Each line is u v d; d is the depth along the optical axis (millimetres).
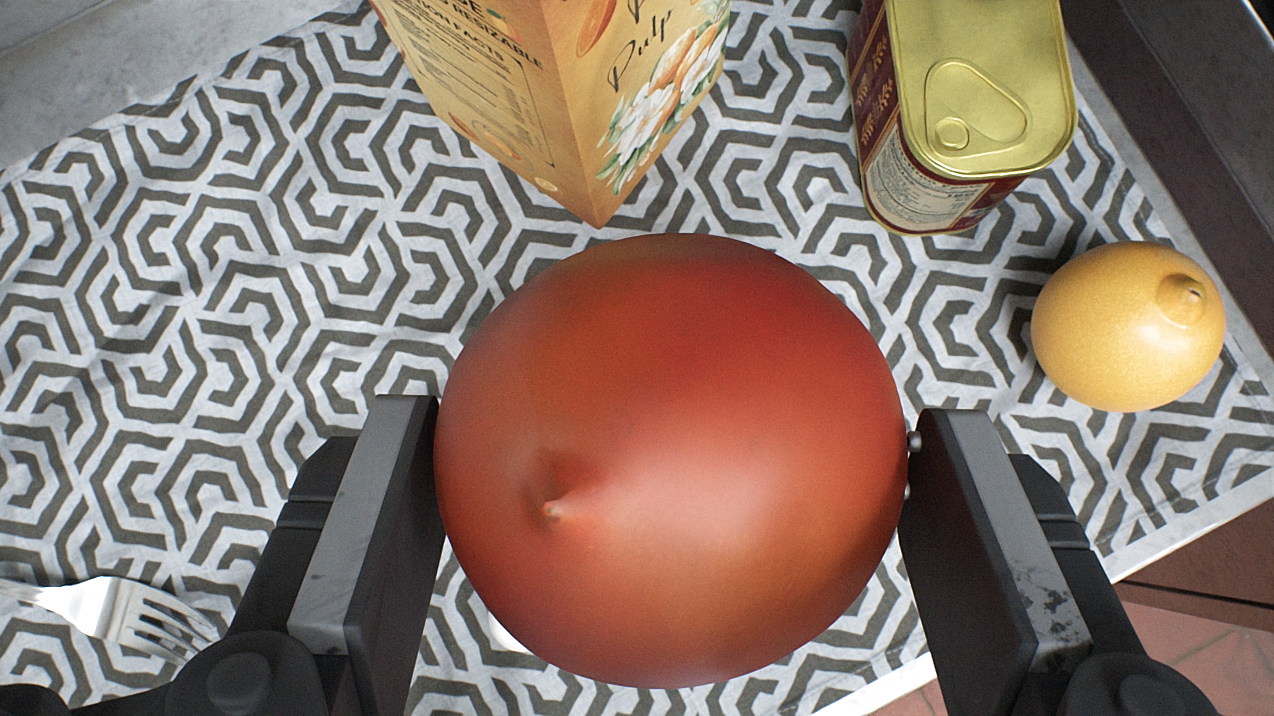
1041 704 85
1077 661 87
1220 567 728
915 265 397
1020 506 100
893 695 372
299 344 403
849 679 373
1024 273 395
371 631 90
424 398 114
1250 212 516
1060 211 398
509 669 379
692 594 92
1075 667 87
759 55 414
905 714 1201
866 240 400
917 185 343
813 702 372
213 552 391
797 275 112
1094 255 341
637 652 96
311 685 79
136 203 417
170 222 414
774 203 404
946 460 107
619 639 94
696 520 90
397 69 421
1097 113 405
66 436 401
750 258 109
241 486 395
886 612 376
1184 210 568
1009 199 400
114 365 405
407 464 104
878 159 367
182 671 80
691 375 92
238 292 408
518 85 291
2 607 391
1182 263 327
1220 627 1200
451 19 277
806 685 373
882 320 394
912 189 348
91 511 396
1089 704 79
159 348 406
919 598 116
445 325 402
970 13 328
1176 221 397
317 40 425
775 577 95
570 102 278
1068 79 321
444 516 103
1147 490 379
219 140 420
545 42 243
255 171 416
